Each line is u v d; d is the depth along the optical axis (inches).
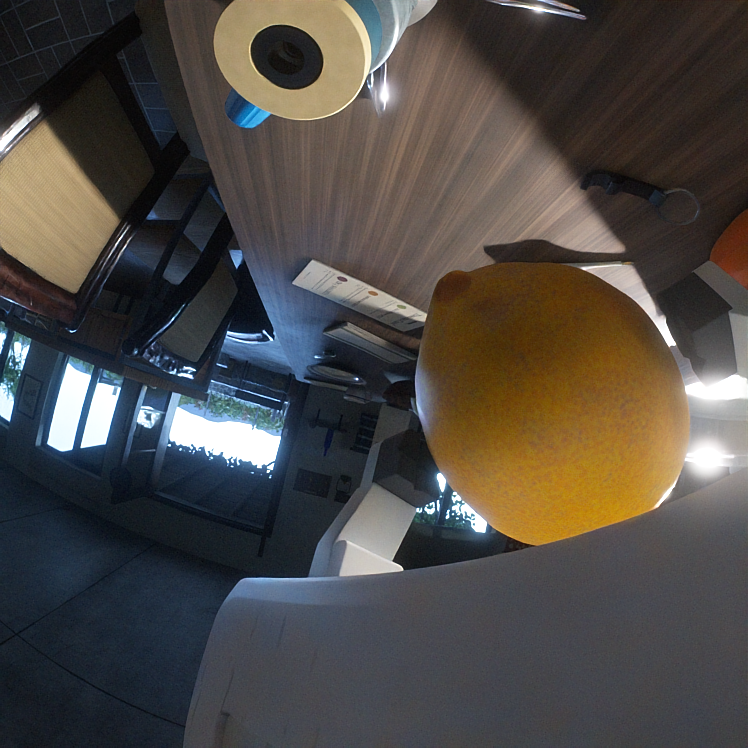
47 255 15.03
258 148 9.41
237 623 2.78
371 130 8.13
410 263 14.77
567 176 7.85
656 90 4.43
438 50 5.43
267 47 2.48
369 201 11.24
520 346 2.44
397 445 3.70
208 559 125.97
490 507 2.93
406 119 7.54
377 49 2.86
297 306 23.65
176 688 48.01
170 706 41.25
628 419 2.16
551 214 9.49
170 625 71.67
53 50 19.66
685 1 2.12
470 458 2.77
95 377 132.95
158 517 124.83
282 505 137.85
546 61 4.96
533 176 8.28
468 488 2.98
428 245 13.09
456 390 2.76
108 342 34.42
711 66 3.09
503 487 2.63
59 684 27.43
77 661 37.82
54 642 38.14
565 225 9.74
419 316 20.14
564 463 2.29
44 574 59.08
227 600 3.25
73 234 16.42
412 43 5.38
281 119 8.13
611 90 4.99
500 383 2.47
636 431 2.17
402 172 9.52
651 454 2.22
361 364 36.94
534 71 5.30
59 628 43.81
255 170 10.51
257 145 9.27
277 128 8.49
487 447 2.61
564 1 3.49
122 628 59.39
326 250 15.25
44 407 120.48
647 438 2.18
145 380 37.46
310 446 145.32
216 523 130.23
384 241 13.54
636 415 2.16
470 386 2.65
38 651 31.56
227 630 2.81
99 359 34.08
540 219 9.87
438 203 10.54
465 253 12.97
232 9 1.98
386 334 25.16
